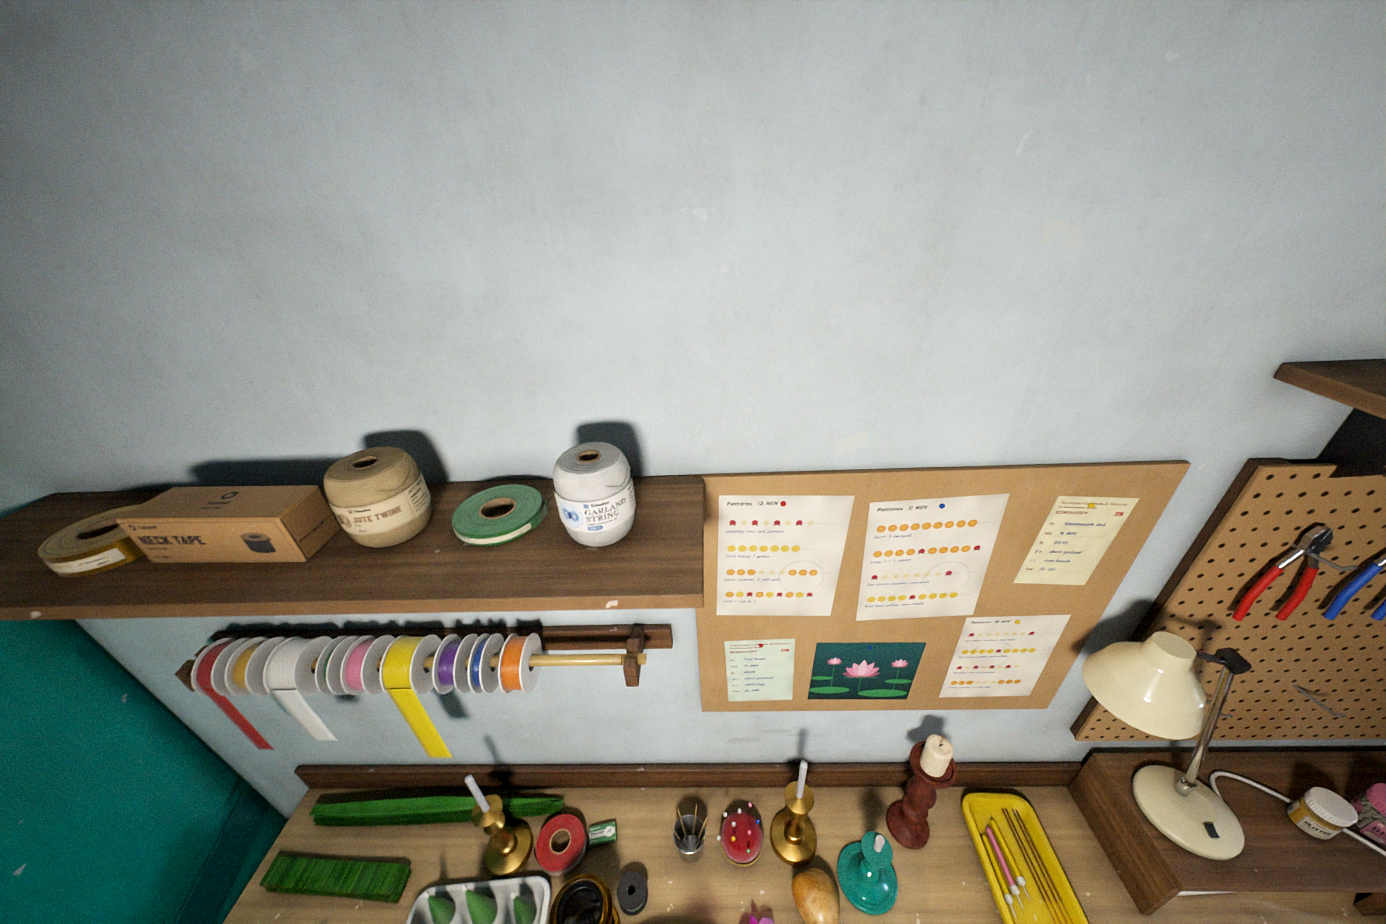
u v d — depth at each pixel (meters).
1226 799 0.810
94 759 0.780
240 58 0.392
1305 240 0.448
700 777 0.963
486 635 0.698
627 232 0.455
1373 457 0.519
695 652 0.781
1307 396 0.530
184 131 0.420
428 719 0.695
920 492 0.595
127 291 0.493
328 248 0.468
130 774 0.829
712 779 0.966
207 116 0.413
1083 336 0.499
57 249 0.473
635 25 0.377
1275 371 0.515
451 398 0.550
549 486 0.588
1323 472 0.555
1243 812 0.793
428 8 0.374
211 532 0.470
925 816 0.859
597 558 0.473
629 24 0.377
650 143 0.418
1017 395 0.535
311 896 0.863
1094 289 0.475
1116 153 0.415
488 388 0.543
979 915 0.801
